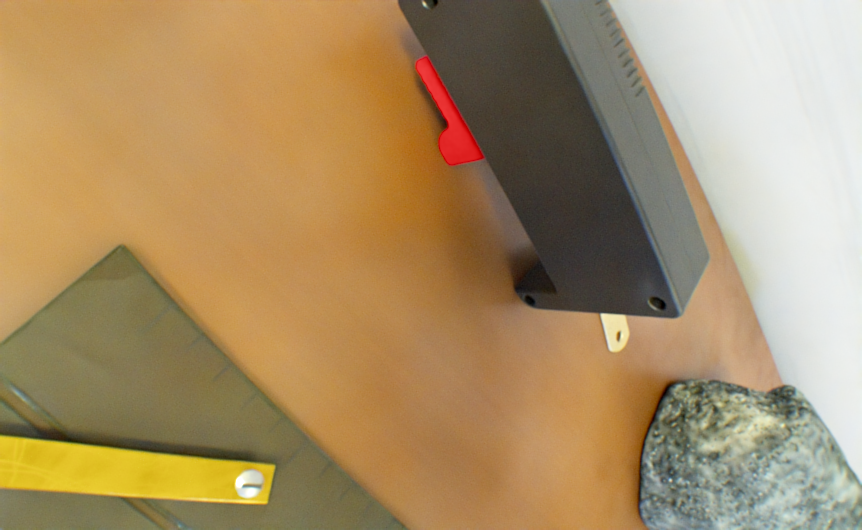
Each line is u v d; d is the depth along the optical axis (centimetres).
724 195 28.6
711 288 27.6
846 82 20.0
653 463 21.7
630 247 12.8
